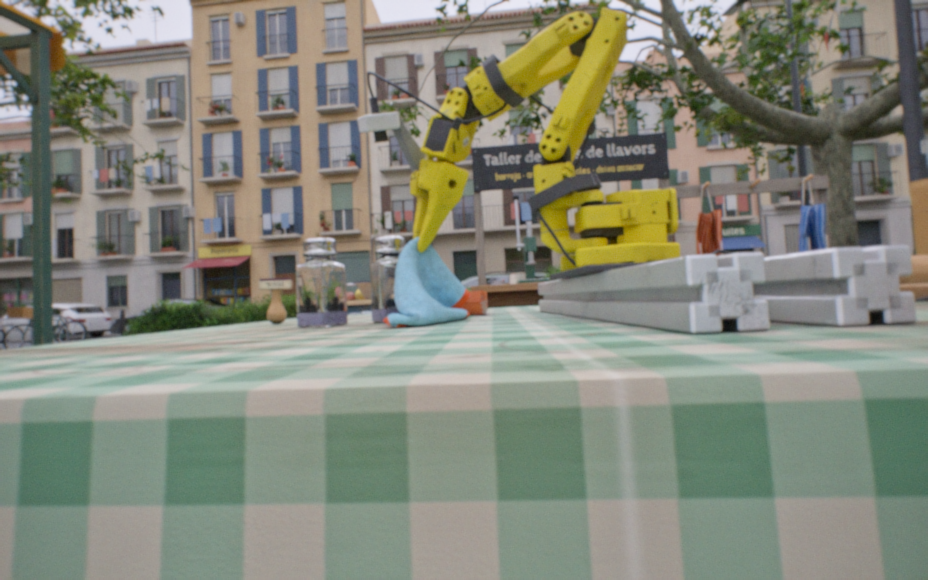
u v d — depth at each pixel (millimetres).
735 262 215
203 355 234
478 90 427
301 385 131
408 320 386
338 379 138
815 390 112
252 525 121
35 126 2420
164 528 123
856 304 213
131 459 126
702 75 5537
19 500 128
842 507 109
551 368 139
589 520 114
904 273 214
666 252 367
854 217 5668
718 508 111
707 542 111
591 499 114
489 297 2009
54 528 126
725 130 6257
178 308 5018
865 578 107
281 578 119
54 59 2564
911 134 3065
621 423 115
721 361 136
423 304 407
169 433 126
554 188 397
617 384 117
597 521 114
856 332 192
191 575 121
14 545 127
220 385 138
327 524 119
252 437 124
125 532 124
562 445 116
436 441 119
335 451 121
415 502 118
